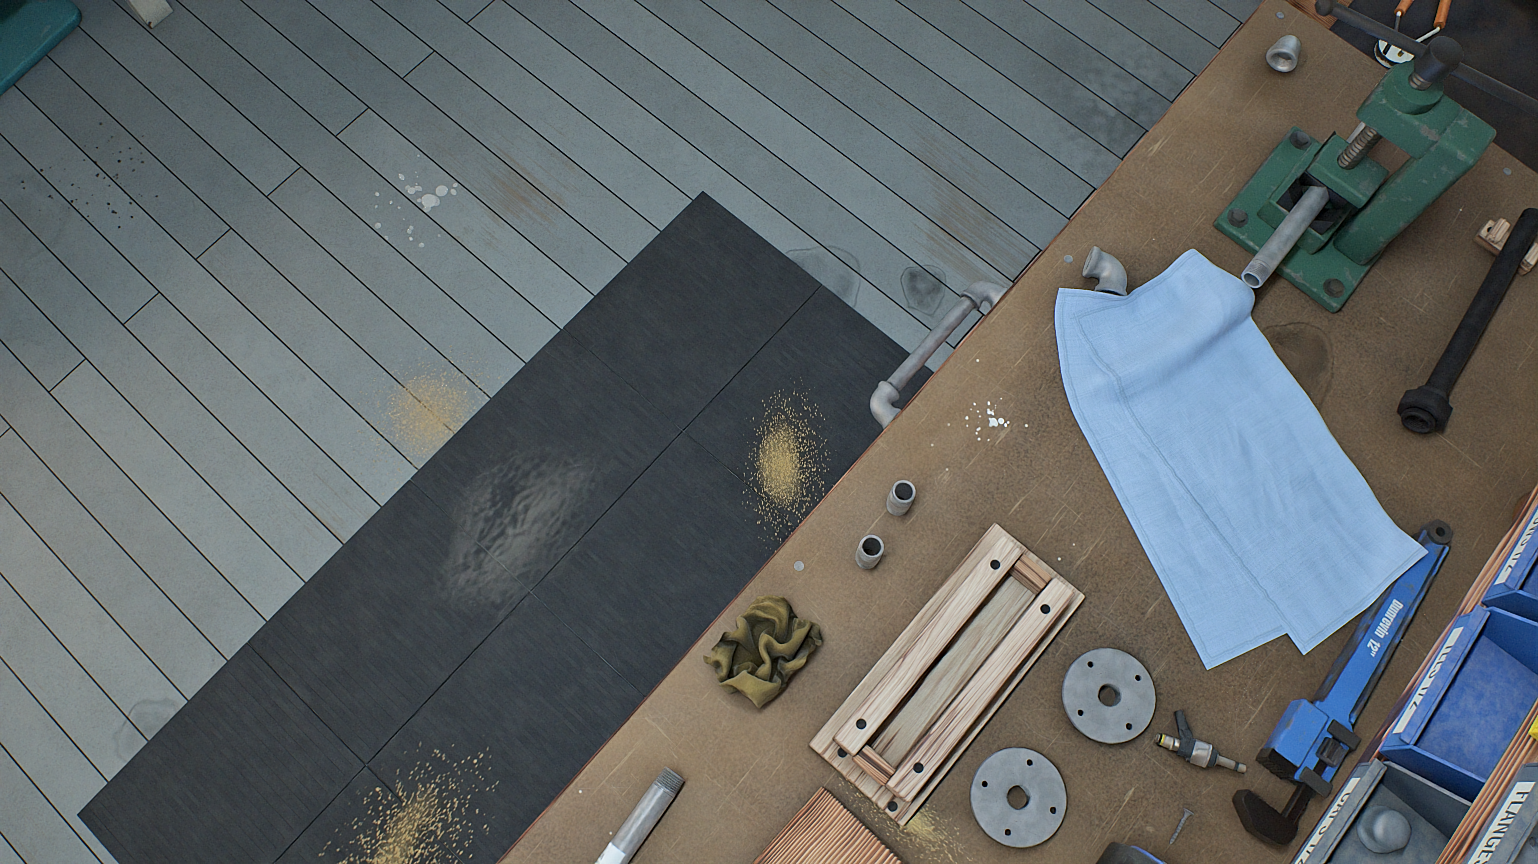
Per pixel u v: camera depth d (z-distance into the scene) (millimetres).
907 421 992
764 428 1911
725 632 914
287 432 1907
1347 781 707
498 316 1979
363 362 1949
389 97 2124
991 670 874
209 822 1698
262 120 2106
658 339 1962
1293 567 950
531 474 1882
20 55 2122
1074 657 927
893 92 2136
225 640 1793
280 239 2025
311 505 1866
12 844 1686
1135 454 982
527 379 1936
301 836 1694
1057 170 2085
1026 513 966
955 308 1128
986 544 941
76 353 1951
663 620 1806
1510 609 728
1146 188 1070
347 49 2159
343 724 1748
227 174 2068
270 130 2099
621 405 1922
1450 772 664
